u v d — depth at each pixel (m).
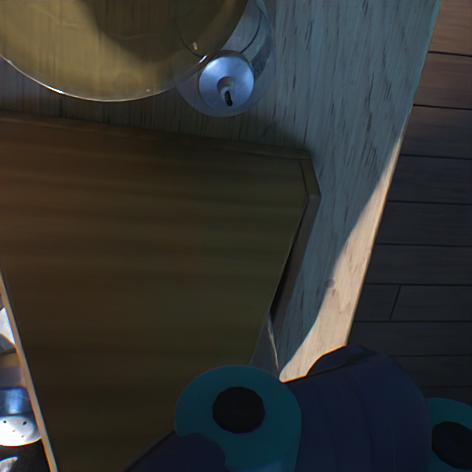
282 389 0.071
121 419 0.210
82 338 0.229
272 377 0.073
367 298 1.530
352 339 1.584
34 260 0.249
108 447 0.202
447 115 1.333
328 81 0.336
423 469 0.074
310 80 0.334
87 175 0.293
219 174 0.317
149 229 0.277
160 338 0.237
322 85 0.337
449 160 1.386
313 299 0.404
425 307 1.576
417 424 0.073
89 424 0.206
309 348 0.423
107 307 0.242
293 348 0.421
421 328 1.607
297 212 0.310
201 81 0.259
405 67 0.340
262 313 0.258
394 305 1.559
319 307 0.408
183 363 0.232
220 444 0.064
